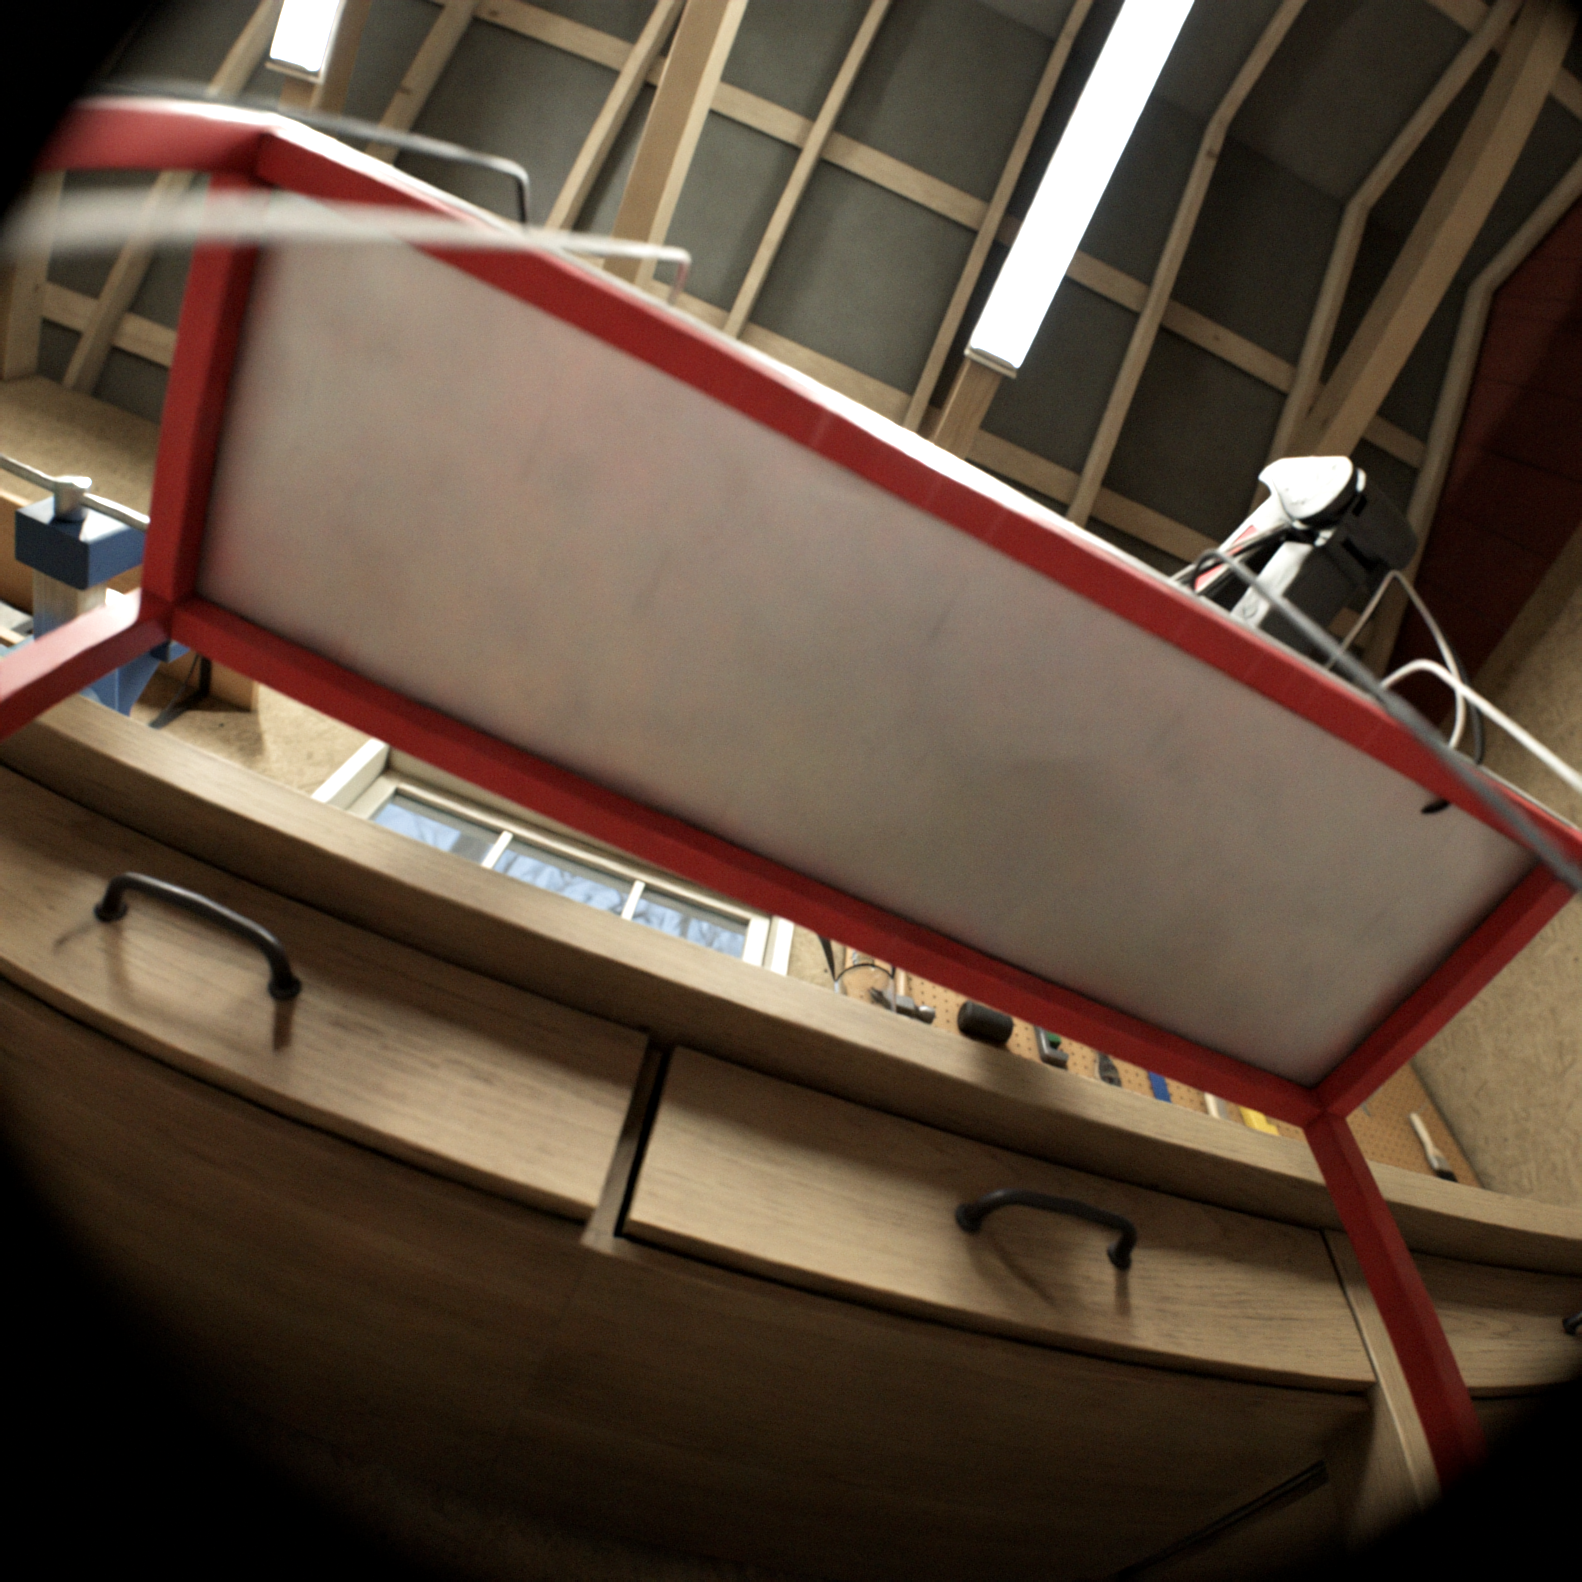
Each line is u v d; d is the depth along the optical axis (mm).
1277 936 569
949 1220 579
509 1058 547
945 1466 605
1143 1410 559
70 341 2297
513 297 413
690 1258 513
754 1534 693
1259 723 501
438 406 436
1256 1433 582
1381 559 611
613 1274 494
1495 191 1816
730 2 1731
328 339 422
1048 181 1825
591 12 2527
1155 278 2806
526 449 445
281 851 560
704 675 498
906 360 2701
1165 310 2815
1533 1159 1752
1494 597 2526
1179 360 2844
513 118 2499
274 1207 488
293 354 425
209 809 548
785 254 2637
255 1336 579
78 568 558
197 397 412
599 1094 554
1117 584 442
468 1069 527
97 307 2223
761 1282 507
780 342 2622
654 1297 503
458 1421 613
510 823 1684
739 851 543
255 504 461
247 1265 526
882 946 550
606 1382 560
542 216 2521
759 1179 549
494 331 420
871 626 482
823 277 2657
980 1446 587
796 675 497
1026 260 1892
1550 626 2279
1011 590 471
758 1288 503
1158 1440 583
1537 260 2766
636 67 2459
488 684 505
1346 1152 579
